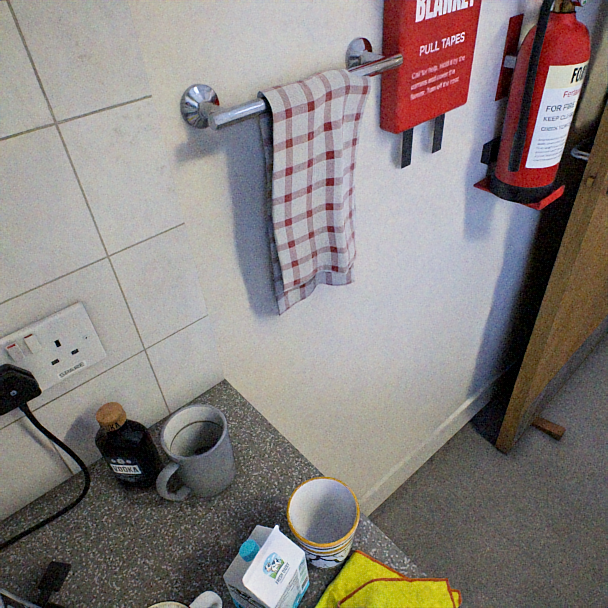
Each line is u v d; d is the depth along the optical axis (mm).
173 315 663
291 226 638
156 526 618
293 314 845
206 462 591
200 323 702
